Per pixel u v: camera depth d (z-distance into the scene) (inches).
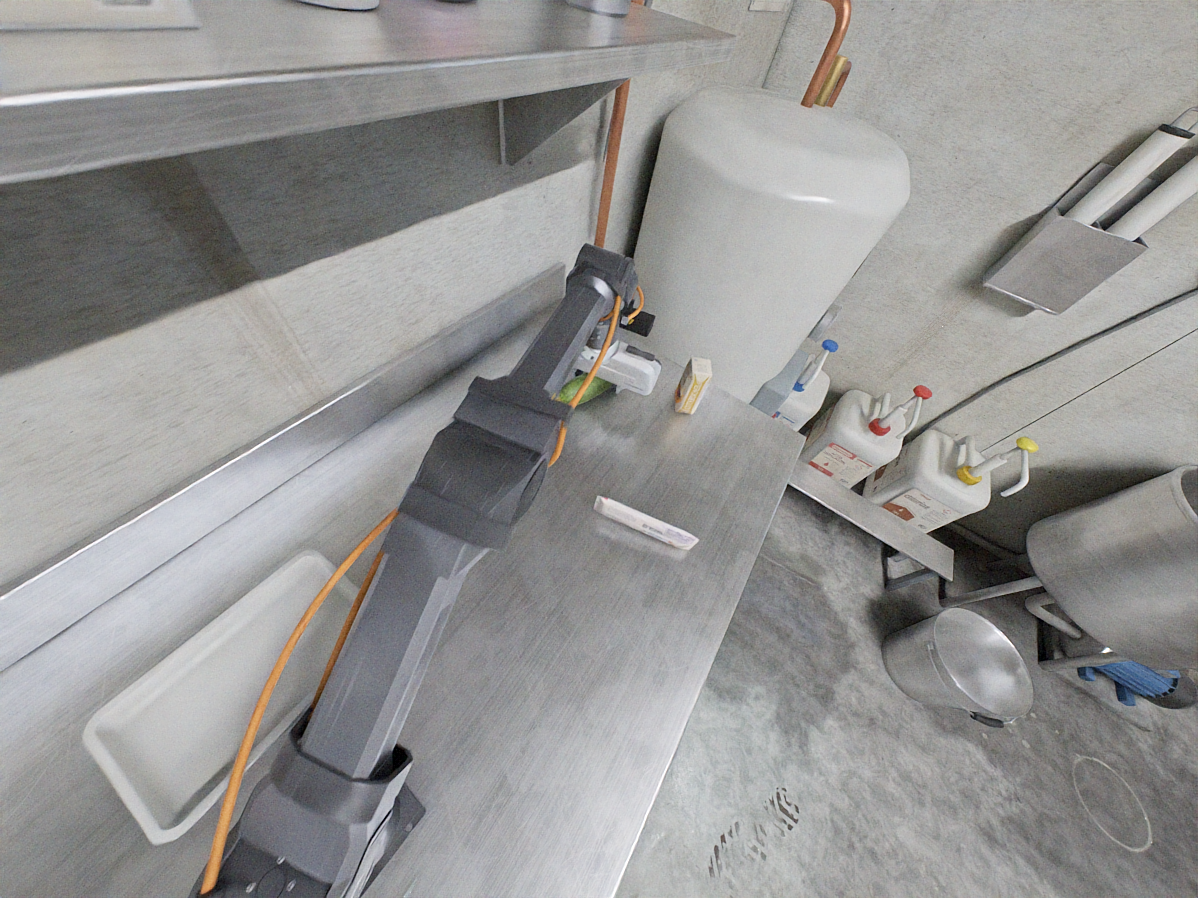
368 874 10.18
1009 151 39.10
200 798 13.13
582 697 16.62
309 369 18.41
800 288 28.37
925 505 54.51
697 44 14.06
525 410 12.38
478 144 19.35
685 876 38.37
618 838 14.24
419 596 9.55
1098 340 43.83
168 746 13.73
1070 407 48.92
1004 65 36.15
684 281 30.49
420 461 22.05
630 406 27.09
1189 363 41.05
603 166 28.96
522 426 12.10
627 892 37.13
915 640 48.90
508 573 19.17
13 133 4.20
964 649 51.30
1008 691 45.86
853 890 39.64
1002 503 61.05
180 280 12.93
